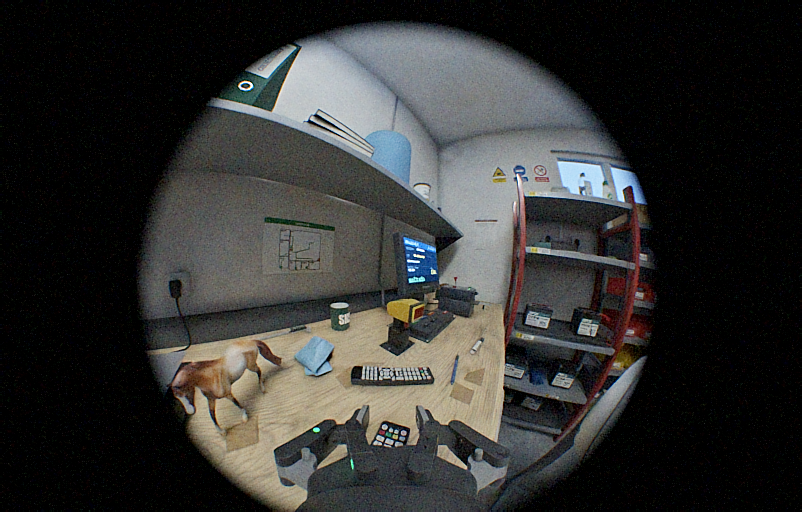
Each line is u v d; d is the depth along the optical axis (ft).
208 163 0.399
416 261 1.949
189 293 0.555
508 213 3.119
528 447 1.218
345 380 0.893
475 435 0.188
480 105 1.922
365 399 0.749
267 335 1.210
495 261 3.522
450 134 3.403
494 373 0.966
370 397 0.772
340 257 2.096
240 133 0.349
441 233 3.764
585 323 1.380
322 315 1.861
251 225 1.069
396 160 1.439
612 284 1.166
